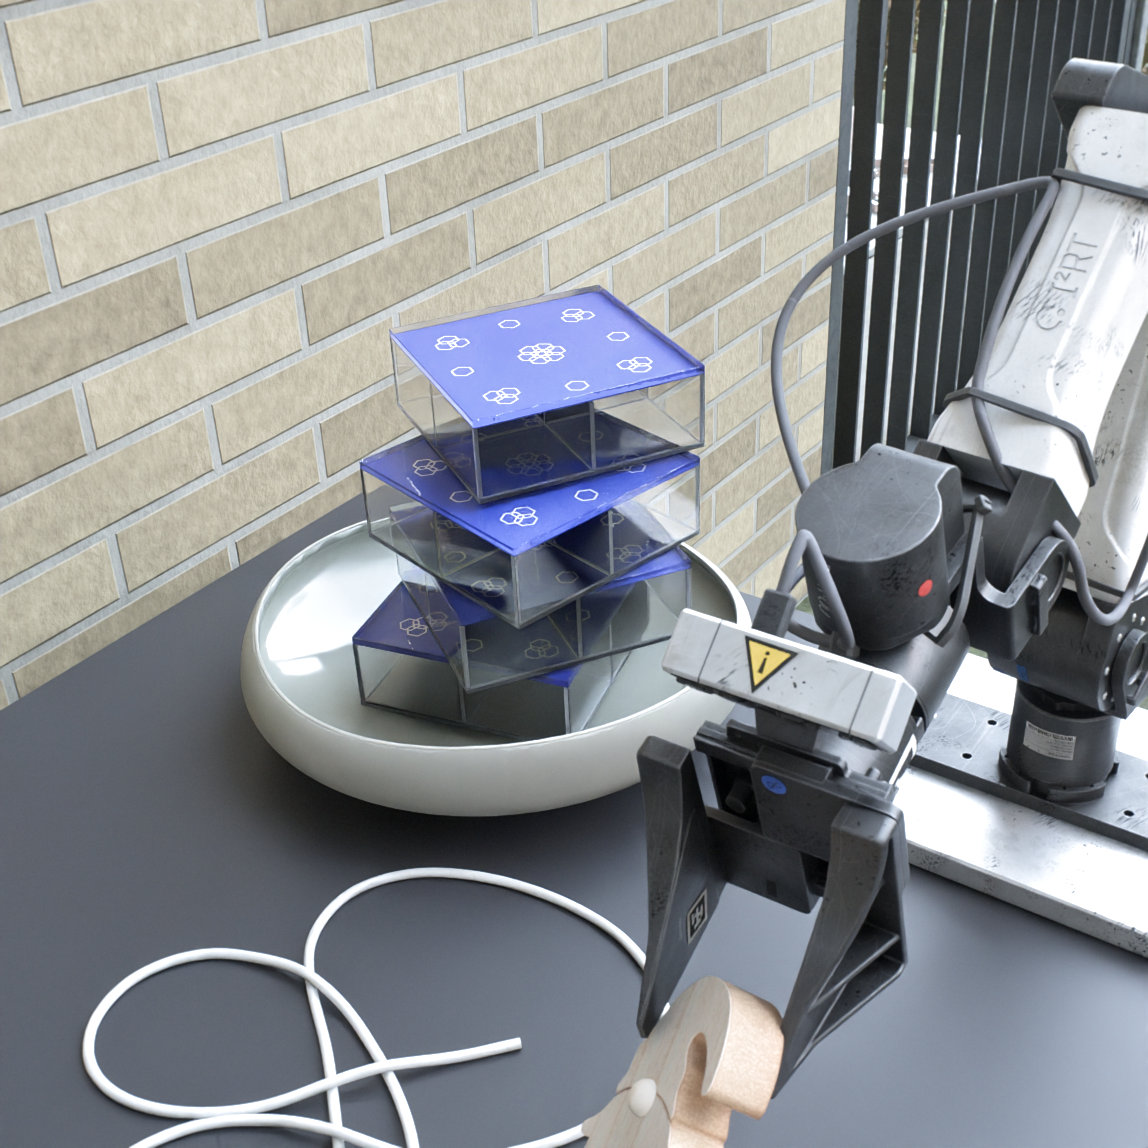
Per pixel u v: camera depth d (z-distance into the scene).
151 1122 0.743
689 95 1.749
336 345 1.376
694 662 0.563
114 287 1.152
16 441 1.118
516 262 1.565
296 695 0.994
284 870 0.898
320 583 1.085
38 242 1.085
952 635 0.614
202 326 1.237
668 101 1.716
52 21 1.043
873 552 0.575
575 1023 0.789
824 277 2.185
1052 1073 0.750
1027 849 0.864
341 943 0.845
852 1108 0.737
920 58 2.332
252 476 1.334
